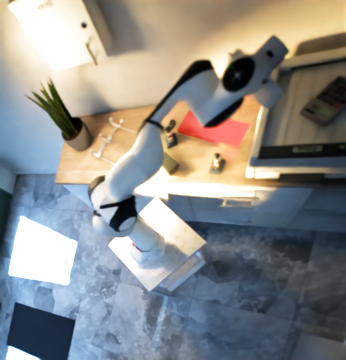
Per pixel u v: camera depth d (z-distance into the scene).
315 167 0.976
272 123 0.998
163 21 0.992
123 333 2.221
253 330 1.762
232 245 1.867
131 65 1.219
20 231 2.922
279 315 1.698
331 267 1.590
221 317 1.864
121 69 1.254
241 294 1.814
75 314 2.475
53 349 2.558
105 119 1.571
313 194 1.322
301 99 0.958
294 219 1.608
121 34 1.081
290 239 1.702
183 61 1.138
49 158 2.427
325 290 1.595
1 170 2.846
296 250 1.682
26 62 1.347
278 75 0.982
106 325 2.306
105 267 2.358
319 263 1.620
